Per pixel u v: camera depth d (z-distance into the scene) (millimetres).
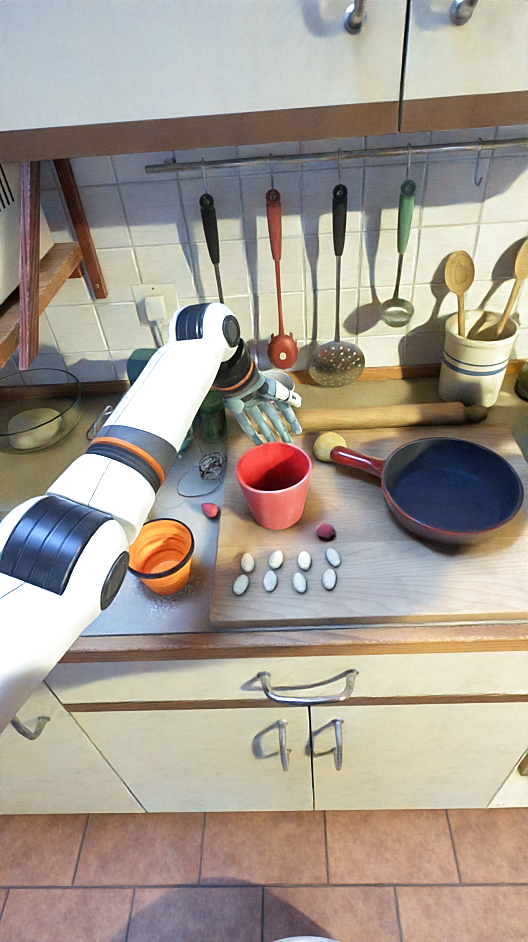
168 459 494
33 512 387
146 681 775
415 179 838
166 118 509
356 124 512
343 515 790
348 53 476
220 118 509
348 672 745
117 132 517
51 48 475
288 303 981
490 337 989
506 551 721
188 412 523
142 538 736
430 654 716
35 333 666
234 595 697
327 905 1163
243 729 894
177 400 511
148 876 1222
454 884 1177
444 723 872
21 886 1227
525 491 802
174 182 843
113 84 492
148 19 461
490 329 981
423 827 1258
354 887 1183
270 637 670
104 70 485
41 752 972
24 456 978
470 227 887
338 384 1046
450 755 970
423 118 508
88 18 460
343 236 844
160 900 1189
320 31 465
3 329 672
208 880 1210
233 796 1142
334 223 829
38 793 1135
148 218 880
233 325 591
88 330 1021
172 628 689
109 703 826
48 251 879
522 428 943
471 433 911
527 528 748
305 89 494
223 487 881
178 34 467
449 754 967
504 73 485
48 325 1016
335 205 809
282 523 763
